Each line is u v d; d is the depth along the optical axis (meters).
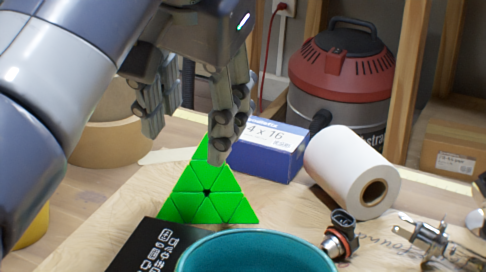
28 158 0.412
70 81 0.443
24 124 0.414
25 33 0.441
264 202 0.877
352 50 2.340
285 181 0.903
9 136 0.407
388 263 0.803
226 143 0.714
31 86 0.427
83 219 0.836
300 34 2.848
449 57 2.579
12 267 0.770
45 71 0.434
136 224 0.833
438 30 2.657
